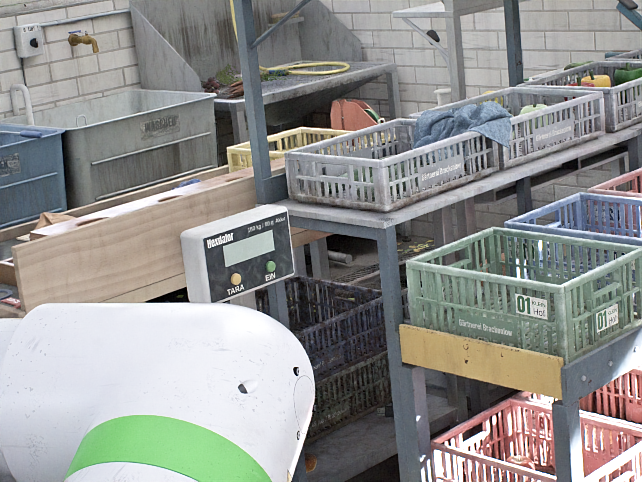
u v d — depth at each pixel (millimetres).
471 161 3036
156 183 5361
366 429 3726
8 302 2888
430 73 6129
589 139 3349
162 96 5776
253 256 2620
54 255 2765
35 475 811
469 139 3040
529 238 2926
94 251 2834
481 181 3050
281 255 2674
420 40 6123
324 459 3562
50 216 3441
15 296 2941
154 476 703
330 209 2942
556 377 2554
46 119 5607
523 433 3111
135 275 2918
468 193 2969
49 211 5015
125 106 5882
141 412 740
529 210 3759
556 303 2546
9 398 799
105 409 762
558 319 2552
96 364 788
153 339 787
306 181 2992
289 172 3015
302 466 3232
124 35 5917
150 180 5337
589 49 5478
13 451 804
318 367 3653
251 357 779
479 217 6142
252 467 737
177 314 803
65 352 799
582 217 3230
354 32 6409
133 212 2896
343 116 4215
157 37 5782
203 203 3030
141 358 778
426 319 2819
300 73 6081
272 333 803
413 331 2802
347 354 3723
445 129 3158
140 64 5919
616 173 5381
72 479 724
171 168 5403
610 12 5363
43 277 2752
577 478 2605
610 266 2638
